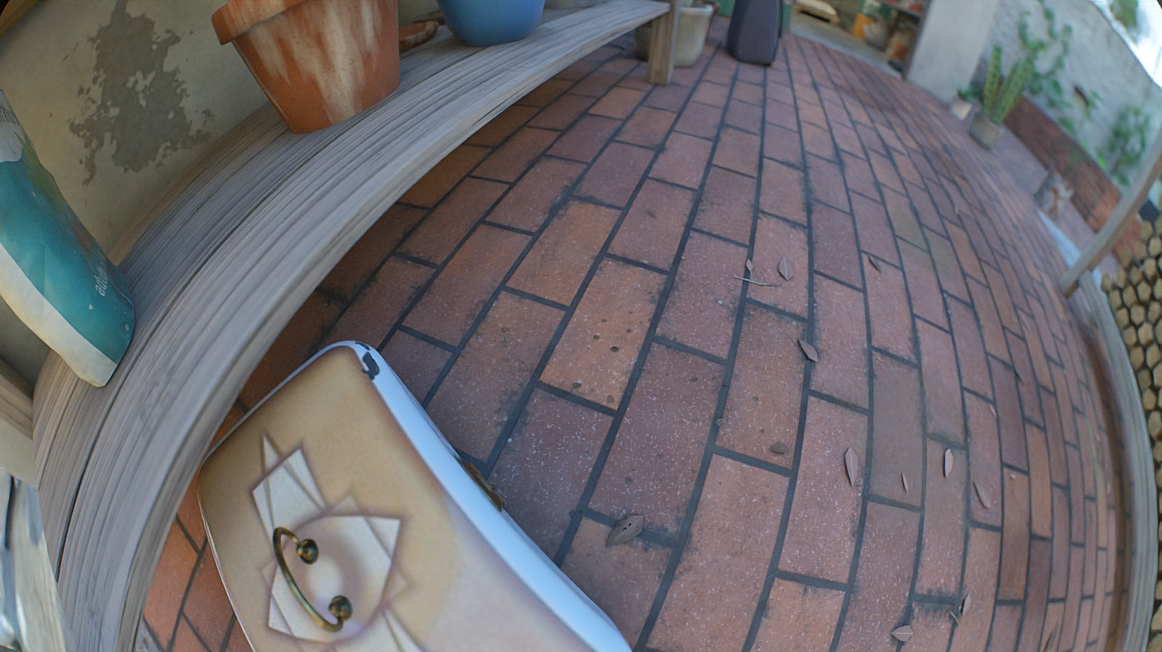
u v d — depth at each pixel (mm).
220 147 343
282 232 205
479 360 426
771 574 293
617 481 352
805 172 660
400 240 543
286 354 431
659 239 533
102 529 79
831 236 550
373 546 195
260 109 410
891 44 1918
